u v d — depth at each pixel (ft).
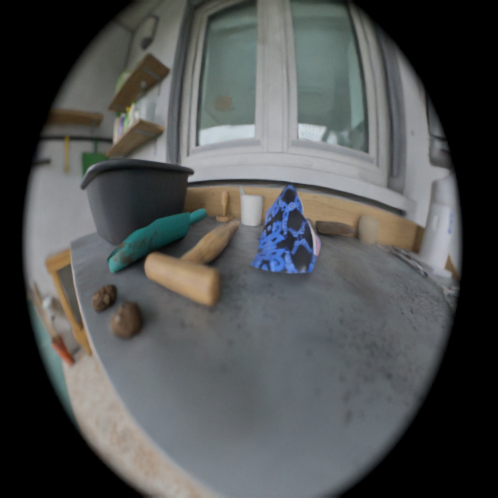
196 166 2.082
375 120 0.984
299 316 0.315
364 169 1.221
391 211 0.964
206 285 0.305
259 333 0.275
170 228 0.590
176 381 0.164
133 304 0.247
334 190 1.222
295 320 0.304
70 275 1.503
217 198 1.612
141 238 0.430
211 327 0.282
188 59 1.527
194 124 1.965
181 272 0.332
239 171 1.395
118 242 0.642
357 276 0.470
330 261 0.614
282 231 0.623
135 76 1.176
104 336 0.179
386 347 0.168
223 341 0.253
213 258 0.548
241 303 0.362
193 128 1.992
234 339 0.259
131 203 0.631
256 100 1.551
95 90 1.179
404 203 0.764
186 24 1.111
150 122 1.446
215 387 0.169
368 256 0.681
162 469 0.622
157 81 1.517
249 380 0.184
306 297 0.381
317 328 0.273
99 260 0.462
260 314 0.327
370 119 1.018
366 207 1.022
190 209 1.800
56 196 1.029
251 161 1.770
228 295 0.389
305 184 1.330
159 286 0.388
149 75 1.304
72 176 1.349
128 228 0.657
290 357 0.218
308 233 0.528
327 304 0.343
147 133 1.651
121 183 0.537
